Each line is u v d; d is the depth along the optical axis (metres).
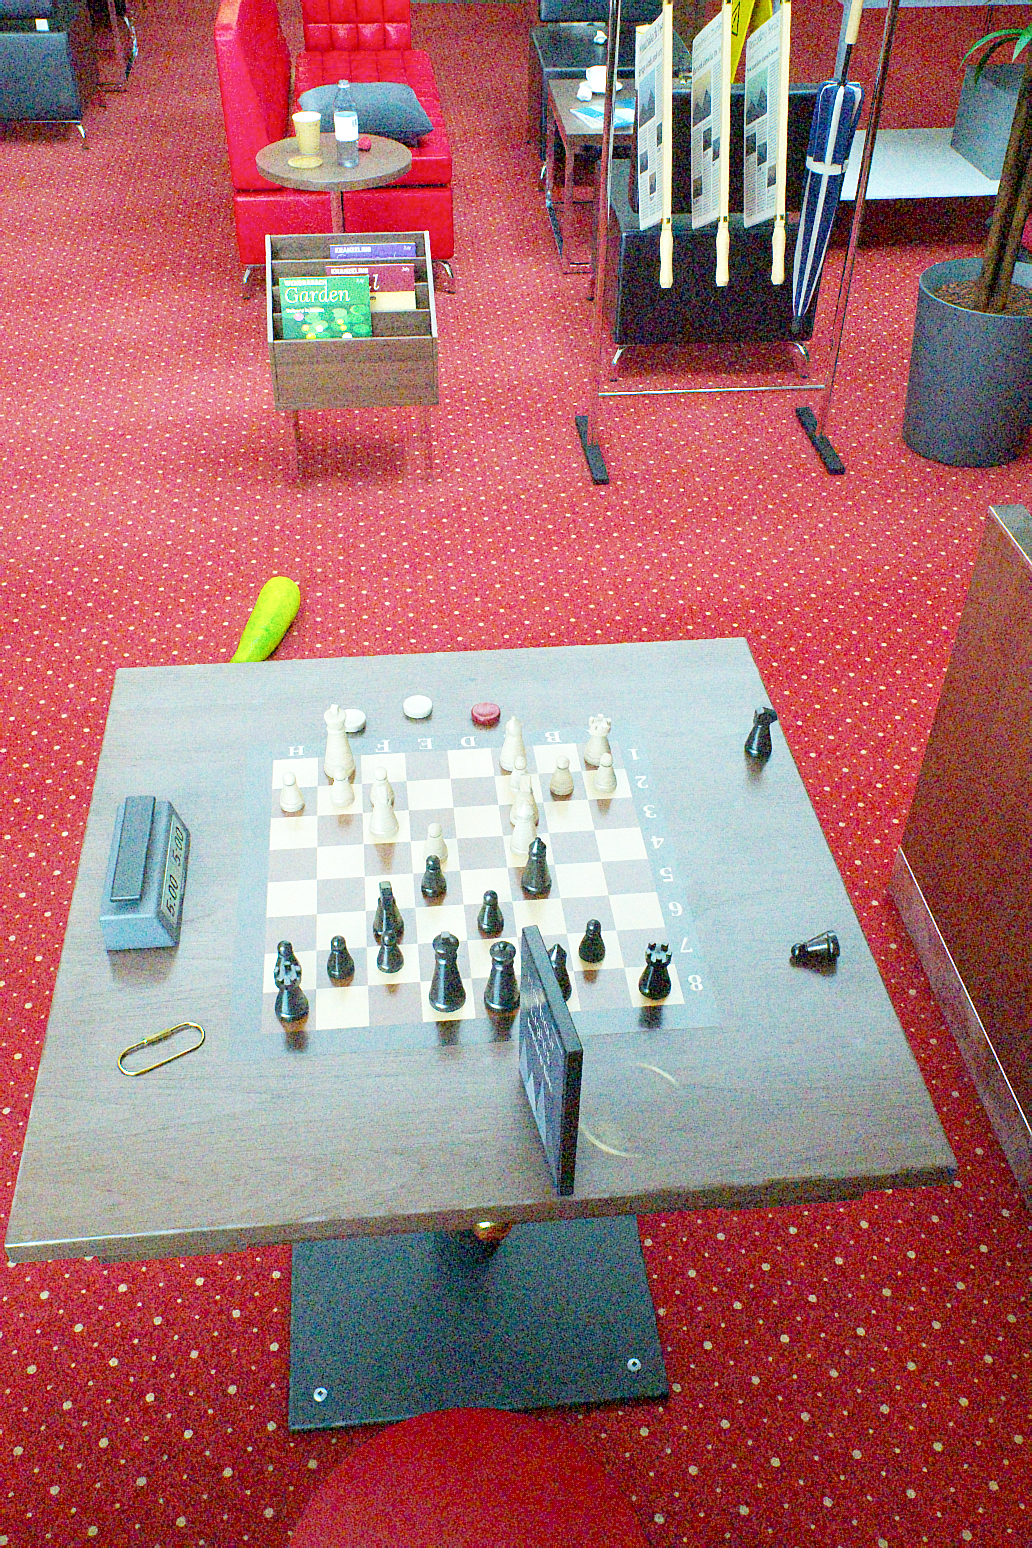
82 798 2.627
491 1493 1.239
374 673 1.723
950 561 3.300
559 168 5.516
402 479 3.582
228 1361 1.797
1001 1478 1.695
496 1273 1.880
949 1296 1.875
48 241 4.849
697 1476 1.693
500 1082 1.252
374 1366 1.781
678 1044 1.286
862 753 2.750
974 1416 1.752
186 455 3.670
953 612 3.135
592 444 3.675
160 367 4.081
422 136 4.290
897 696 2.894
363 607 3.130
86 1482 1.682
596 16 5.379
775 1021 1.308
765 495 3.535
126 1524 1.646
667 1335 1.828
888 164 4.850
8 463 3.626
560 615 3.112
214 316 4.370
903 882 2.390
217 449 3.697
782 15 3.023
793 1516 1.659
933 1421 1.747
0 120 5.528
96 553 3.294
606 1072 1.261
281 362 3.304
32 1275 1.886
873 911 2.420
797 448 3.731
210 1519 1.651
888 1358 1.808
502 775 1.576
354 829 1.505
